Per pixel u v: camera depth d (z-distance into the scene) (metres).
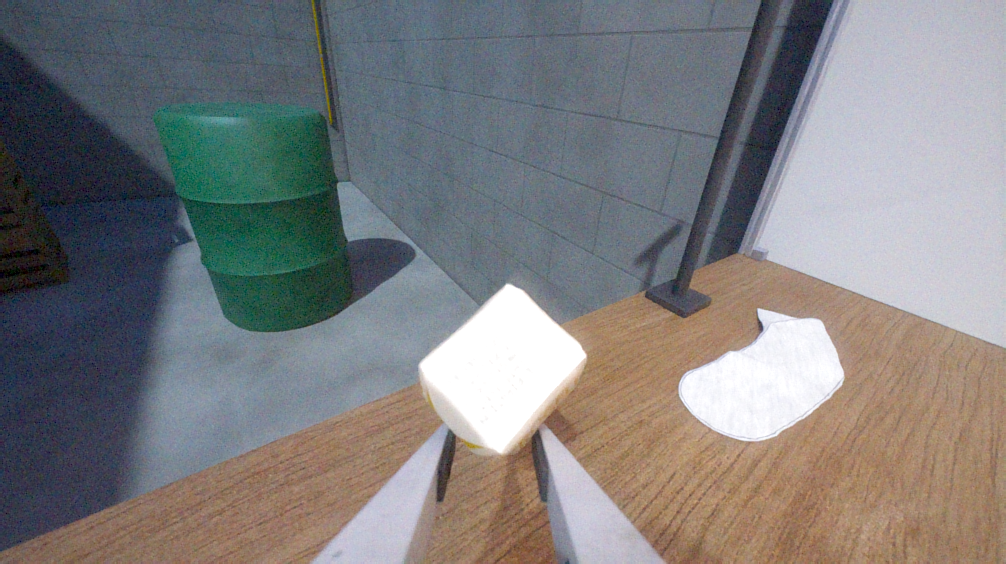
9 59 2.389
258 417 1.289
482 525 0.235
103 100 2.683
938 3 0.435
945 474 0.293
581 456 0.283
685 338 0.426
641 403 0.335
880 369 0.402
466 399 0.105
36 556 0.205
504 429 0.103
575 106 1.138
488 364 0.110
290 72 3.209
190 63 2.850
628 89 0.977
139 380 1.392
